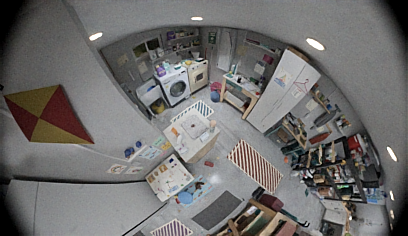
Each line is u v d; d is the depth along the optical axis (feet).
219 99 8.161
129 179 2.410
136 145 1.759
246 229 1.549
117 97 0.920
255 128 6.520
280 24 0.650
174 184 3.234
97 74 0.423
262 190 3.812
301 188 2.841
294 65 1.749
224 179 4.665
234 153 5.553
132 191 2.034
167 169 3.607
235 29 3.339
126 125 1.370
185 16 1.660
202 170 5.029
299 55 1.383
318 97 1.786
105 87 0.640
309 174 2.403
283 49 2.269
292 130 3.570
